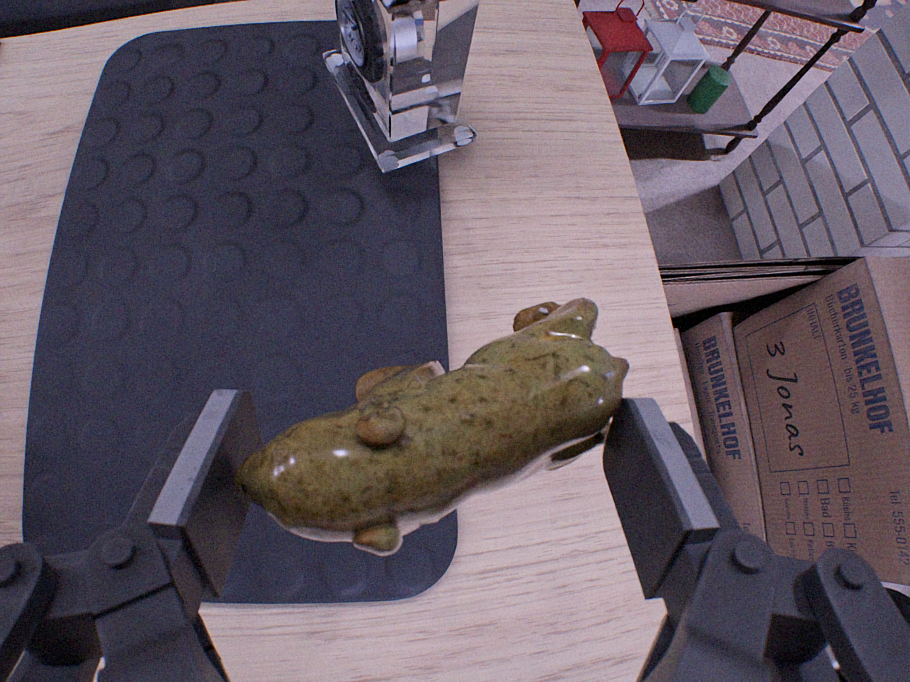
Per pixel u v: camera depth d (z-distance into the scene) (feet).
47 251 0.768
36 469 0.665
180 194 0.810
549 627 0.718
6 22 2.042
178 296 0.766
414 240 0.839
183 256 0.783
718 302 2.522
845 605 0.197
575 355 0.328
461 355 0.812
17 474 0.669
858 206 2.757
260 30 0.924
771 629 0.221
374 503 0.276
